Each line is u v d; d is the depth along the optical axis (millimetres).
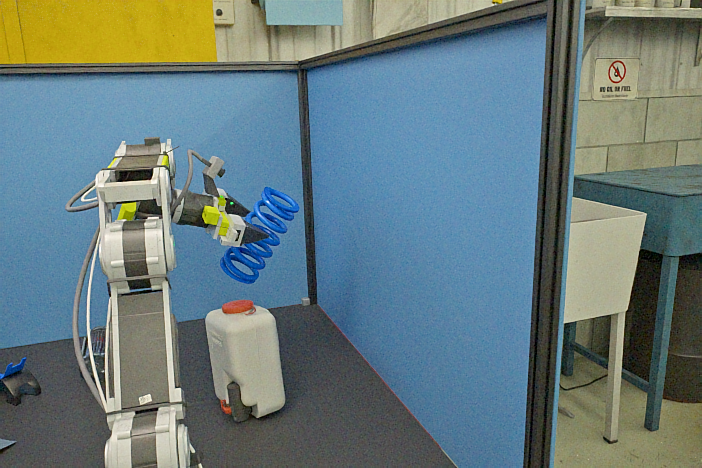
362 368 1108
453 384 790
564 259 545
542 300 551
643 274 2314
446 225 760
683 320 2202
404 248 900
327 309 1377
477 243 690
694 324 2191
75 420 957
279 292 1441
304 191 1387
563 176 523
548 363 572
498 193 636
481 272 689
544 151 525
